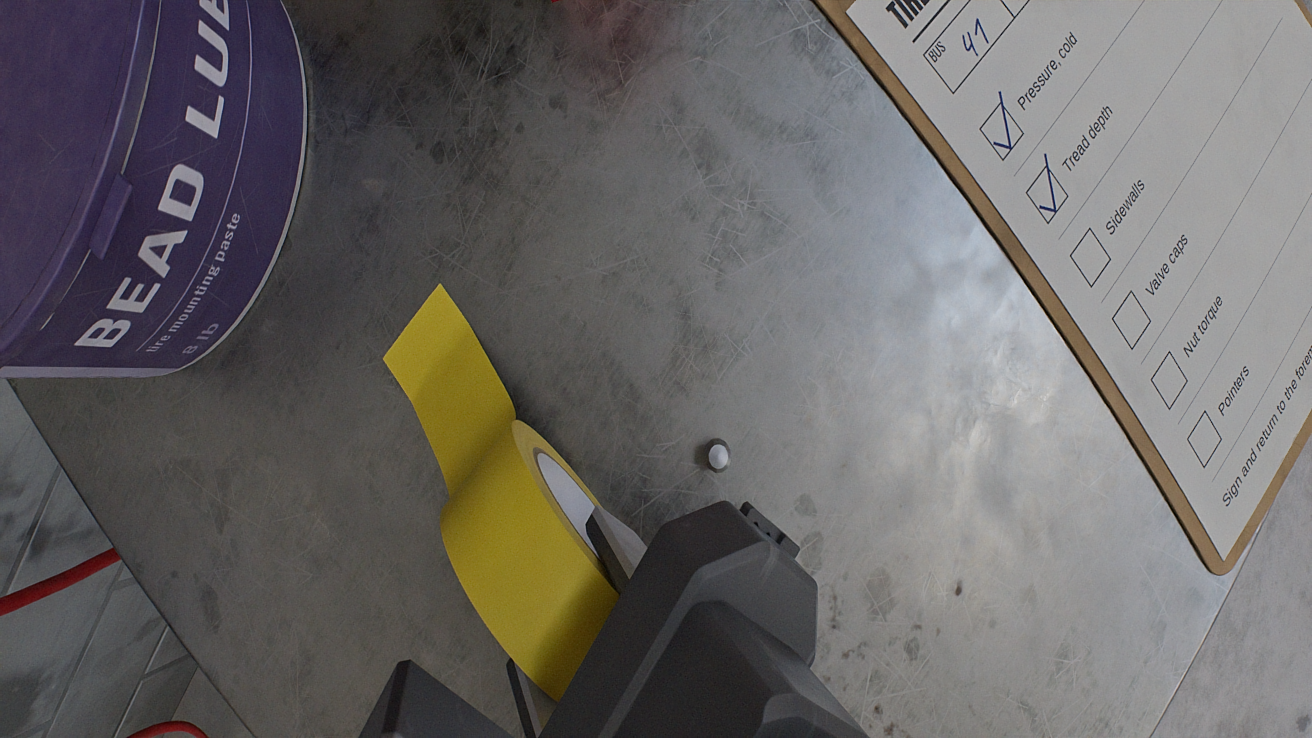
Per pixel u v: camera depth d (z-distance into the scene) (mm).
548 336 342
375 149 345
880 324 342
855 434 341
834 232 344
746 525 221
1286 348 338
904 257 343
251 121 290
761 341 342
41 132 205
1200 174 340
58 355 240
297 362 342
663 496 340
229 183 283
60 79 206
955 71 341
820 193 344
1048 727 337
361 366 342
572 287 343
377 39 346
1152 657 338
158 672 1077
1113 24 342
